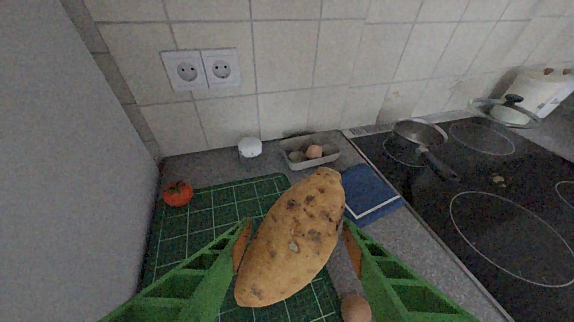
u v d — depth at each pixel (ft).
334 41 1.583
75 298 0.722
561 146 2.130
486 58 2.195
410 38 1.762
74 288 0.726
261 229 0.440
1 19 0.658
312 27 1.468
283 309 1.013
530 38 2.193
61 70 0.867
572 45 2.484
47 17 0.848
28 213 0.623
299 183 0.477
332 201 0.429
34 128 0.696
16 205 0.595
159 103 1.506
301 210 0.416
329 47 1.603
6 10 0.680
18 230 0.587
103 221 0.938
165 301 0.220
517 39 2.147
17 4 0.725
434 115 2.523
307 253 0.384
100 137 1.036
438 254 1.251
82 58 1.019
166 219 1.358
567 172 1.827
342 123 2.196
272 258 0.382
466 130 2.291
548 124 2.458
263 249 0.397
